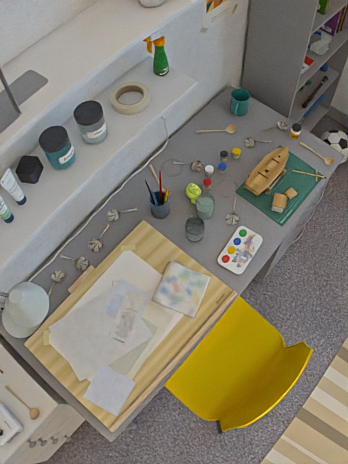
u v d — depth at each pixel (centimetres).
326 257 220.2
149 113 108.9
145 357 125.5
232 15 140.9
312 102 211.5
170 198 152.6
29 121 71.3
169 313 131.2
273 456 178.1
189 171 157.2
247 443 182.1
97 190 147.4
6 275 130.6
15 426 117.9
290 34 141.6
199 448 182.0
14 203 98.8
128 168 155.9
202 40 137.3
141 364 124.6
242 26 152.7
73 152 100.2
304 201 150.8
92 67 76.4
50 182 100.9
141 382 122.4
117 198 153.3
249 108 169.9
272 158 151.4
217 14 132.6
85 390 121.5
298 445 179.6
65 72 76.3
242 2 139.6
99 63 76.9
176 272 135.3
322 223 228.6
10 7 69.1
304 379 193.9
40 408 126.3
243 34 158.1
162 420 188.3
